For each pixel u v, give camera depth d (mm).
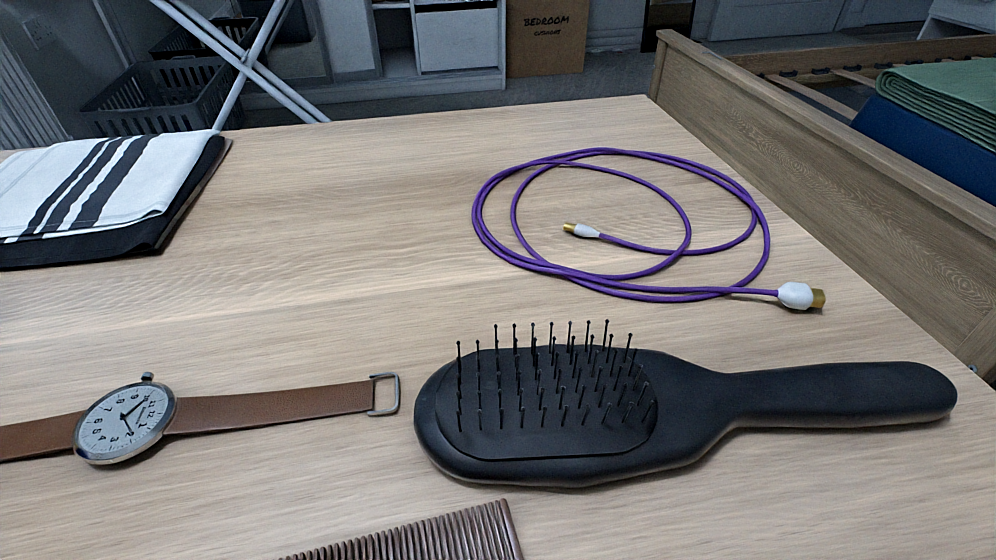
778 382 209
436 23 2468
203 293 286
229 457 206
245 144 439
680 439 193
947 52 2035
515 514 187
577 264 301
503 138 440
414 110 2451
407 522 185
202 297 284
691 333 256
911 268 989
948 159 979
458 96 2587
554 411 196
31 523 187
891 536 178
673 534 180
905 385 207
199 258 312
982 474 196
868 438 208
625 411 196
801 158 1230
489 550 174
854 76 1894
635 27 3219
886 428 212
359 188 376
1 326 268
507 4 2547
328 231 333
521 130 452
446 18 2462
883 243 1042
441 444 193
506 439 189
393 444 210
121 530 184
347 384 231
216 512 189
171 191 344
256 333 261
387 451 207
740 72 1424
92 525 186
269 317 270
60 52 1866
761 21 3237
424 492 194
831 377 211
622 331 258
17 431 213
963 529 180
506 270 298
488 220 340
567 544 178
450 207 353
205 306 278
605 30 3181
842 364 217
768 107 1318
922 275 969
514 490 194
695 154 410
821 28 3345
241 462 205
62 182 363
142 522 186
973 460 200
